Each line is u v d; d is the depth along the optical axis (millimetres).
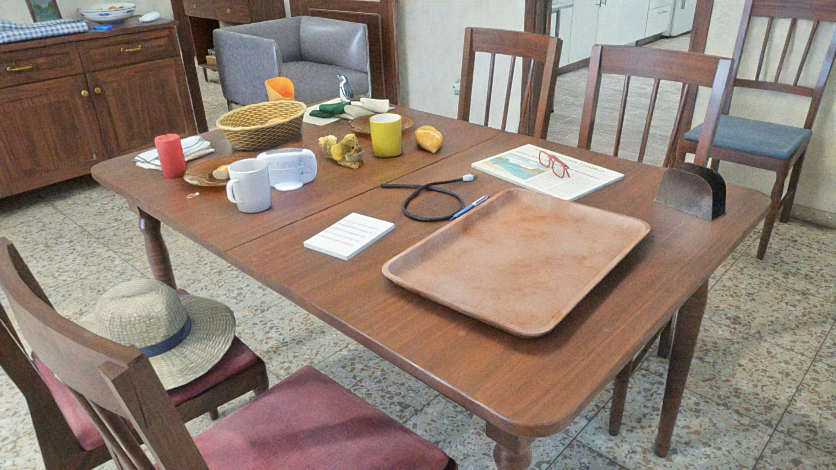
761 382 1859
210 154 1614
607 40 5697
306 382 1231
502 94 3709
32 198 3328
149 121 3399
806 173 2713
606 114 4332
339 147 1492
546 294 966
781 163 2304
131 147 3376
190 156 1584
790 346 2004
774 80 2600
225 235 1193
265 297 2373
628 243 1103
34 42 2872
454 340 874
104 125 3229
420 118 1837
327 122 1832
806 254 2522
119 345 572
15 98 2897
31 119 2973
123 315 1247
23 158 2998
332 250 1105
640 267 1034
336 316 938
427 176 1427
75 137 3143
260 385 1349
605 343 857
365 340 898
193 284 2476
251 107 1759
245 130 1577
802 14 2483
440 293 979
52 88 2998
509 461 873
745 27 2601
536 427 727
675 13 6551
